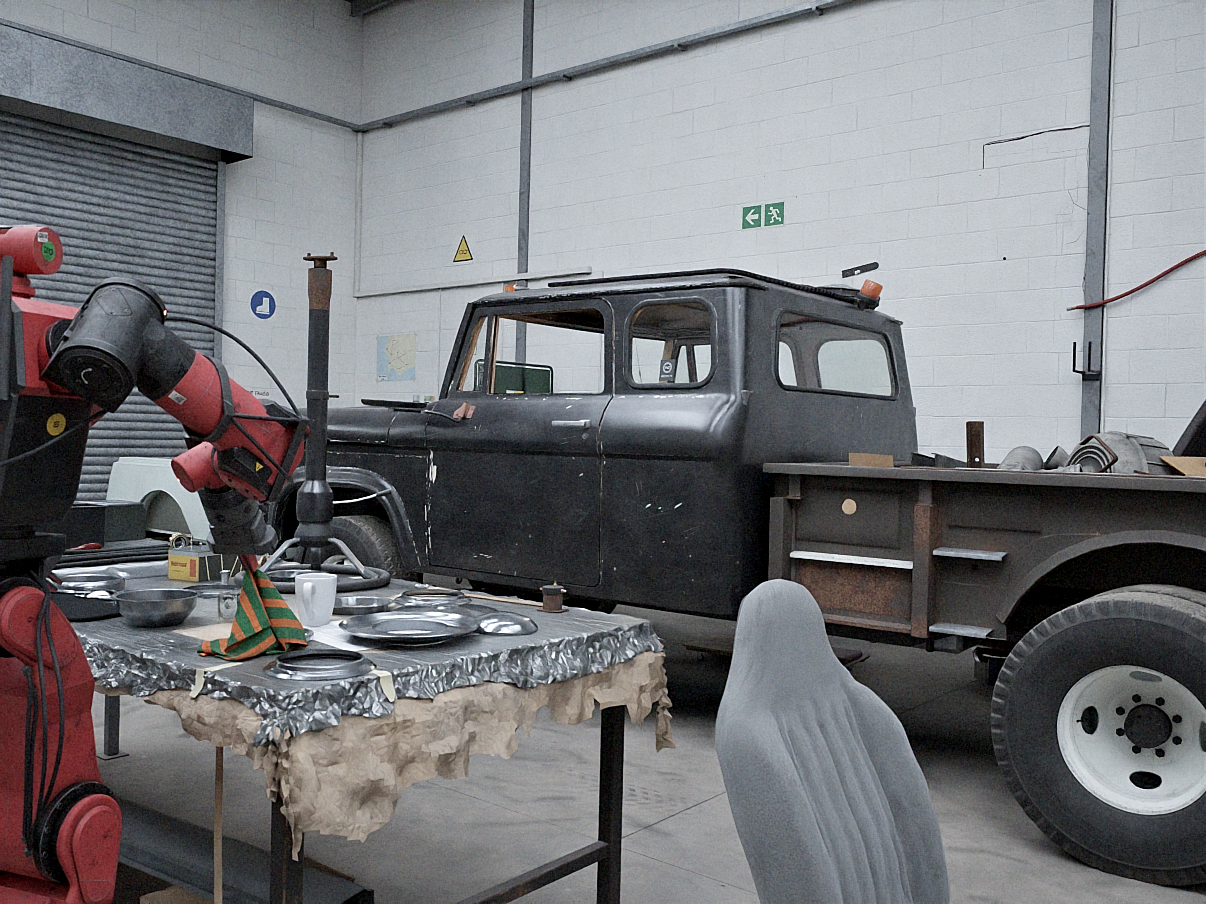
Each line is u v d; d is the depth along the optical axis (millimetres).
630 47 8686
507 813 3376
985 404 6808
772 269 7818
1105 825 3013
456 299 10006
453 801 3474
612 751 2339
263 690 1654
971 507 3595
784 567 3976
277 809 1701
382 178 10721
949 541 3651
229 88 9666
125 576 2827
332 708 1692
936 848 2103
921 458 3754
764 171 7868
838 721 2106
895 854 2056
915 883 2086
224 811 3333
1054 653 3092
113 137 8915
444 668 1888
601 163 8876
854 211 7401
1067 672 3083
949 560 3651
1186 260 6047
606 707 2210
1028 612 3761
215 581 2815
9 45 7850
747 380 4005
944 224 6989
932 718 4675
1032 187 6629
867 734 2156
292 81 10316
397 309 10559
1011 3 6719
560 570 4392
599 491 4253
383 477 5058
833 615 3905
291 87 10309
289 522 5948
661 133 8479
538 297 4623
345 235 10843
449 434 4745
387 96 10681
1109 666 3034
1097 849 3020
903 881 2069
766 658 1998
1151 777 3237
